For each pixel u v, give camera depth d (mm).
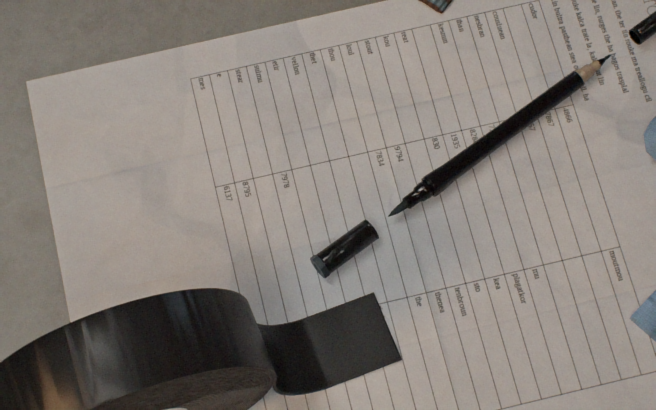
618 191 489
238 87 506
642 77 504
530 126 498
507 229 485
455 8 515
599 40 509
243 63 509
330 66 508
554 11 513
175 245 486
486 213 487
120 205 491
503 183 491
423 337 473
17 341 476
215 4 518
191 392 406
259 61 509
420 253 483
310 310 477
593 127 497
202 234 487
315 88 505
